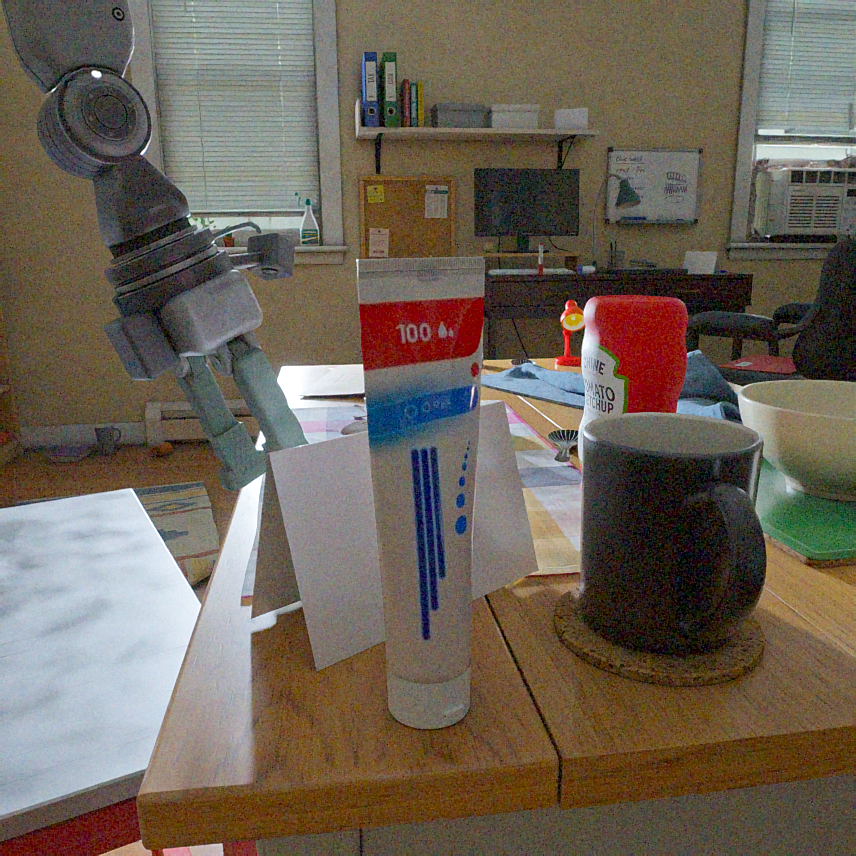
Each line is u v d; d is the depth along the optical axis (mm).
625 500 317
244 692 315
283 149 3348
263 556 358
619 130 3504
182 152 3292
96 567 680
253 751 278
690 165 3581
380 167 3396
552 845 334
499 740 283
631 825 337
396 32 3267
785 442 509
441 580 276
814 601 389
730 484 294
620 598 329
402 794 267
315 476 340
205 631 366
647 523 313
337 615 340
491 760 273
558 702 307
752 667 327
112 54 377
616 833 337
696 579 315
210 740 285
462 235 3528
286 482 330
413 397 262
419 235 3488
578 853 337
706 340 3828
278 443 420
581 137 3345
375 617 353
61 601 615
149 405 3500
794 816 350
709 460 301
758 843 351
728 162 3613
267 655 344
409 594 275
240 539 481
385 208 3437
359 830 314
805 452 501
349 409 852
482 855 330
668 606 320
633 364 395
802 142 3654
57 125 365
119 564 687
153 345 403
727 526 280
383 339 255
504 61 3358
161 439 3506
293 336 3537
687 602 318
